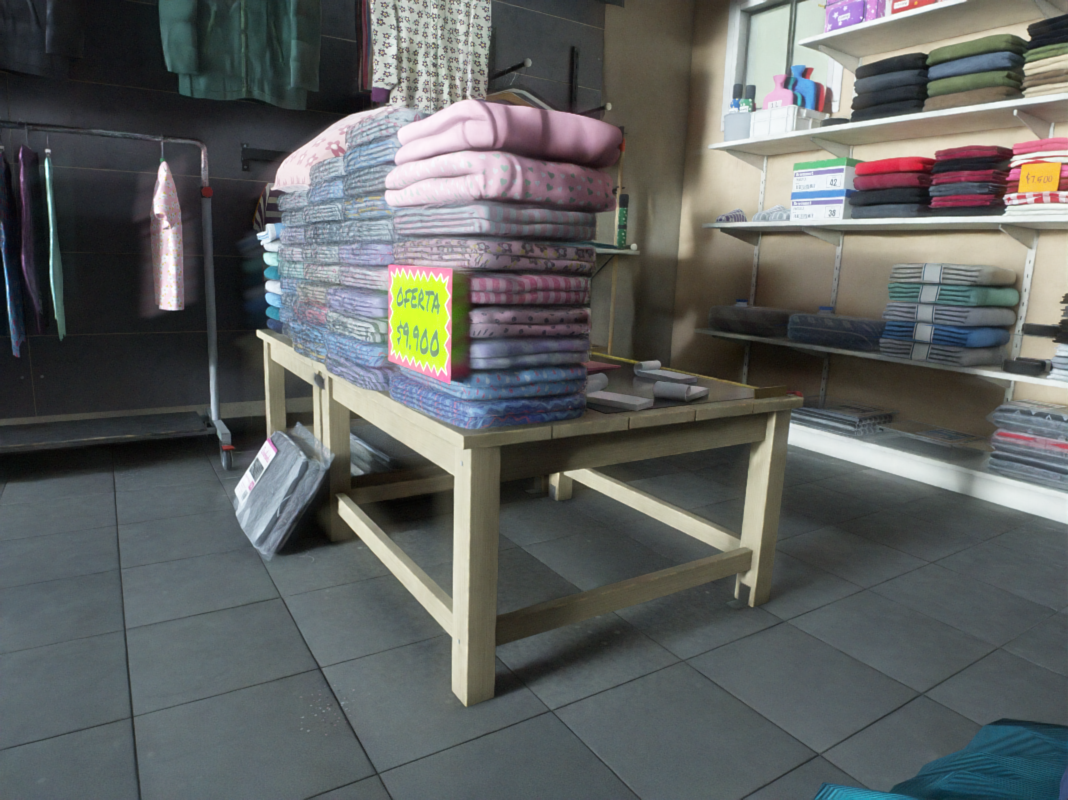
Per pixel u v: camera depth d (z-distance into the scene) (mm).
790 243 3225
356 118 1930
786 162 3206
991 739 296
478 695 1134
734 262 3520
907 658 1310
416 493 1884
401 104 2357
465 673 1115
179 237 2145
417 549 1738
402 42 2317
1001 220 2146
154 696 1111
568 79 3274
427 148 1036
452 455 1122
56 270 2015
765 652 1321
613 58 3390
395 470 1951
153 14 2341
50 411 2402
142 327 2512
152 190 2446
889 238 2812
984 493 2280
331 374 1576
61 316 2117
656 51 3521
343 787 939
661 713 1128
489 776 973
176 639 1282
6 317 2281
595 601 1260
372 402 1440
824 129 2655
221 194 2571
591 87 3350
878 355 2541
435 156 1061
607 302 3653
